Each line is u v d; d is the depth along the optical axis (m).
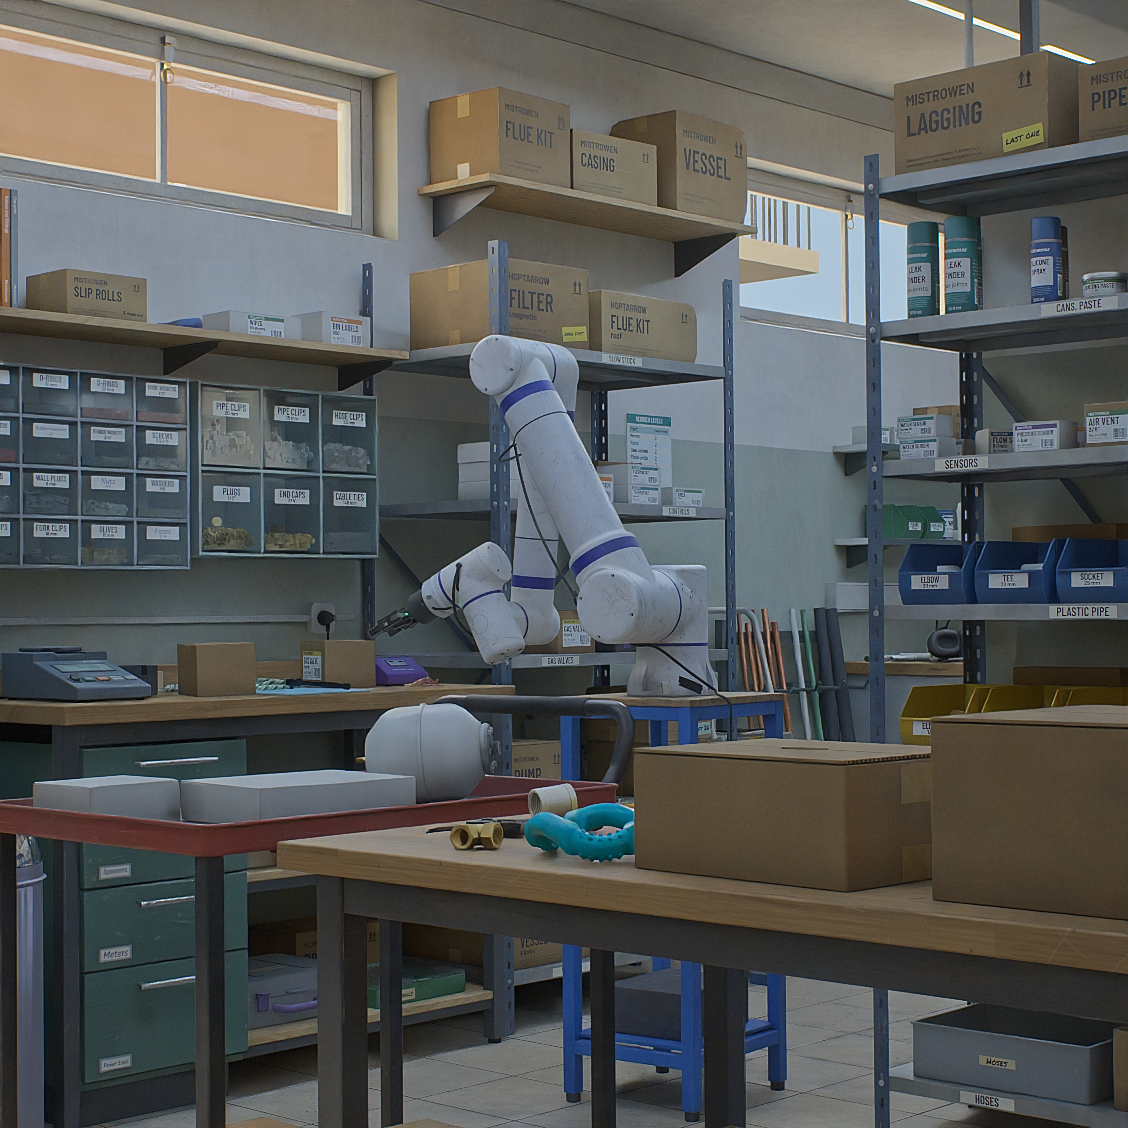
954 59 6.876
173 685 5.049
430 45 5.897
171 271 5.238
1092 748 1.669
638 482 5.735
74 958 4.309
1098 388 4.345
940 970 1.735
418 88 5.860
